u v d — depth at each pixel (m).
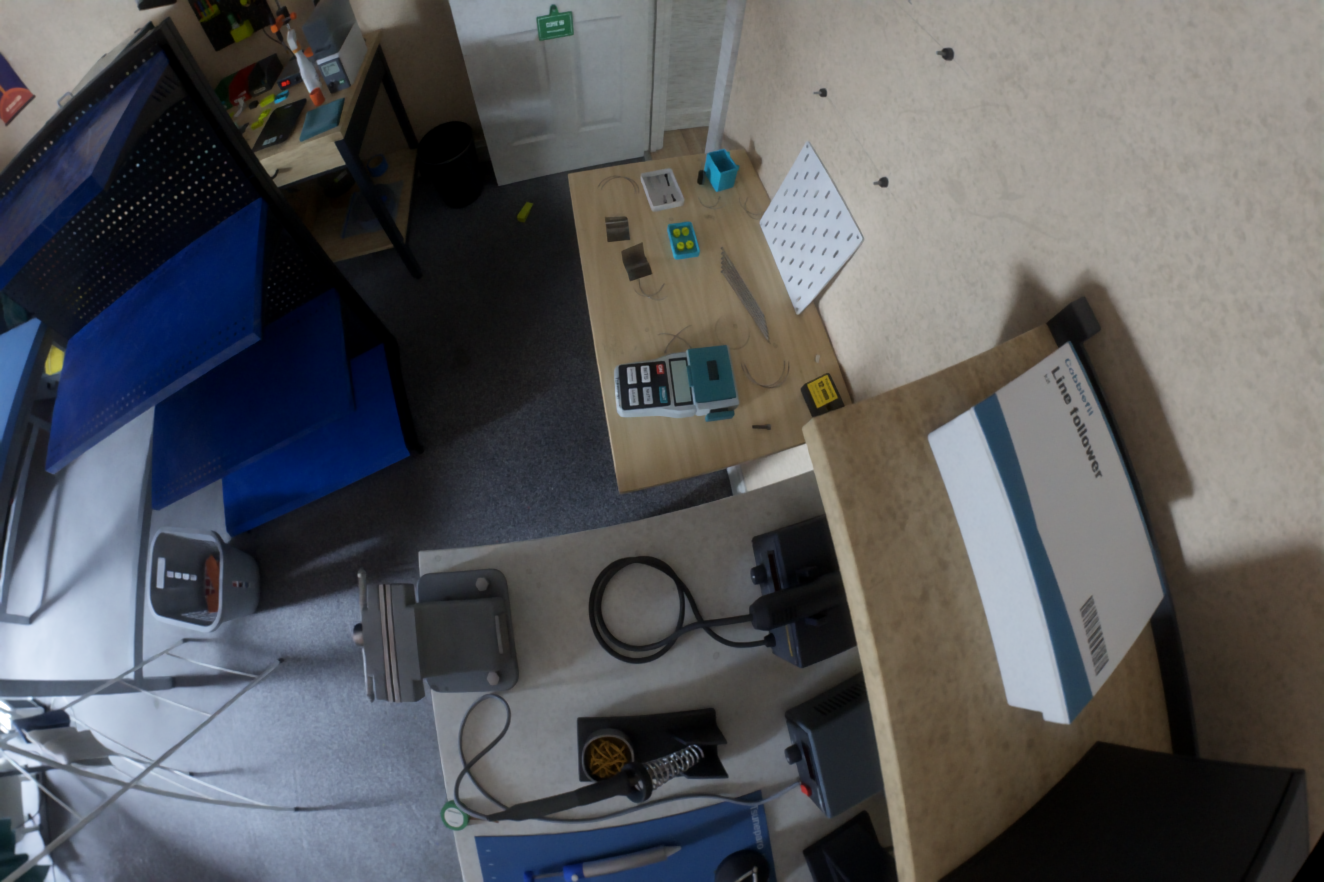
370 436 1.345
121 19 0.949
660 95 1.903
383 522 1.328
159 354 0.660
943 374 0.233
